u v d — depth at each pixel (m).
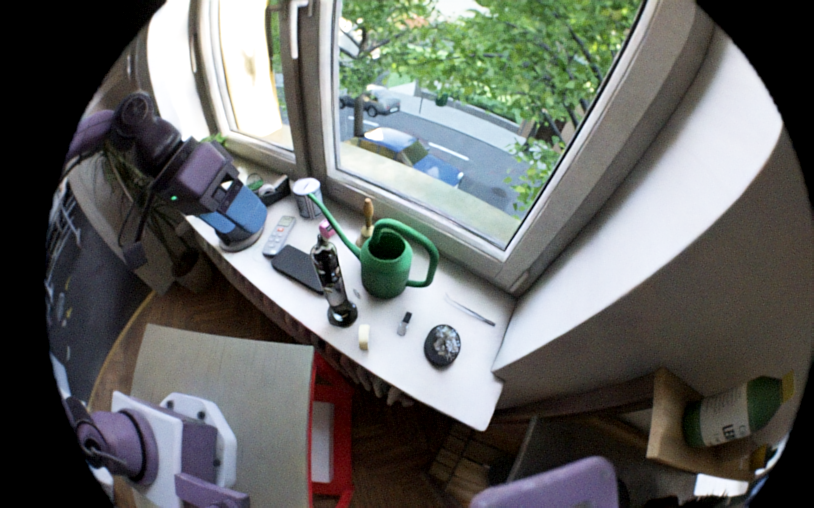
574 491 0.053
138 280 1.098
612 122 0.247
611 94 0.221
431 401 0.488
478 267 0.633
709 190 0.122
